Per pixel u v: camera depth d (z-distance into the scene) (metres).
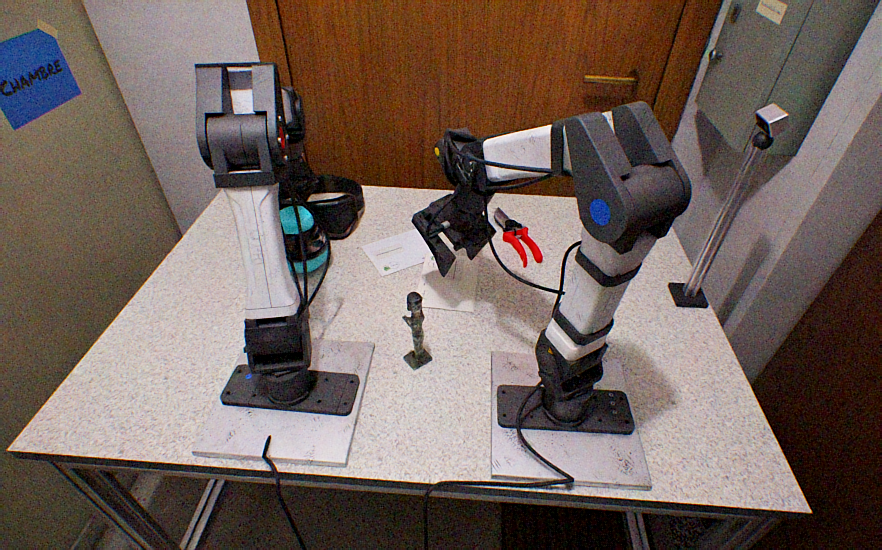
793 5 0.786
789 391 1.052
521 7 1.050
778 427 1.080
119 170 1.280
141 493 1.391
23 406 1.049
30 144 1.022
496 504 1.392
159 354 0.801
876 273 0.847
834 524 0.901
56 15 1.061
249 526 1.330
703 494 0.645
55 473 0.730
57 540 1.164
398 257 1.007
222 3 1.104
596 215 0.461
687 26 1.041
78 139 1.142
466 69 1.145
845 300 0.913
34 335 1.063
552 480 0.644
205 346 0.816
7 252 0.988
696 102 1.119
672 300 0.932
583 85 1.148
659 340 0.852
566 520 1.360
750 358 1.134
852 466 0.870
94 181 1.199
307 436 0.680
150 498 1.381
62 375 1.145
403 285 0.945
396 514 1.364
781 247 0.934
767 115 0.694
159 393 0.743
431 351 0.820
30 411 1.066
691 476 0.663
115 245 1.284
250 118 0.565
